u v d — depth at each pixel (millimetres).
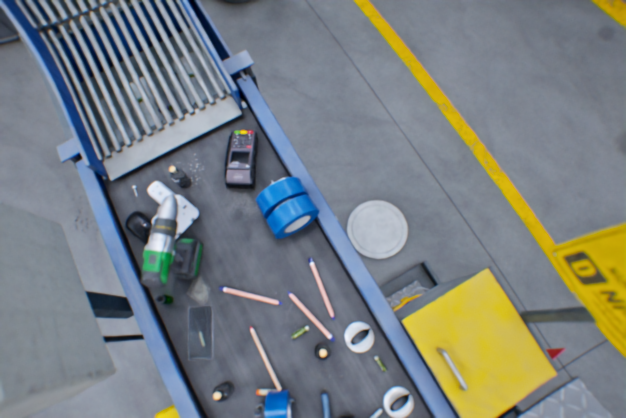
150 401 1709
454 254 1874
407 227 1917
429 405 879
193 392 921
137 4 1149
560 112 2088
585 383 1692
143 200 1072
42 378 578
